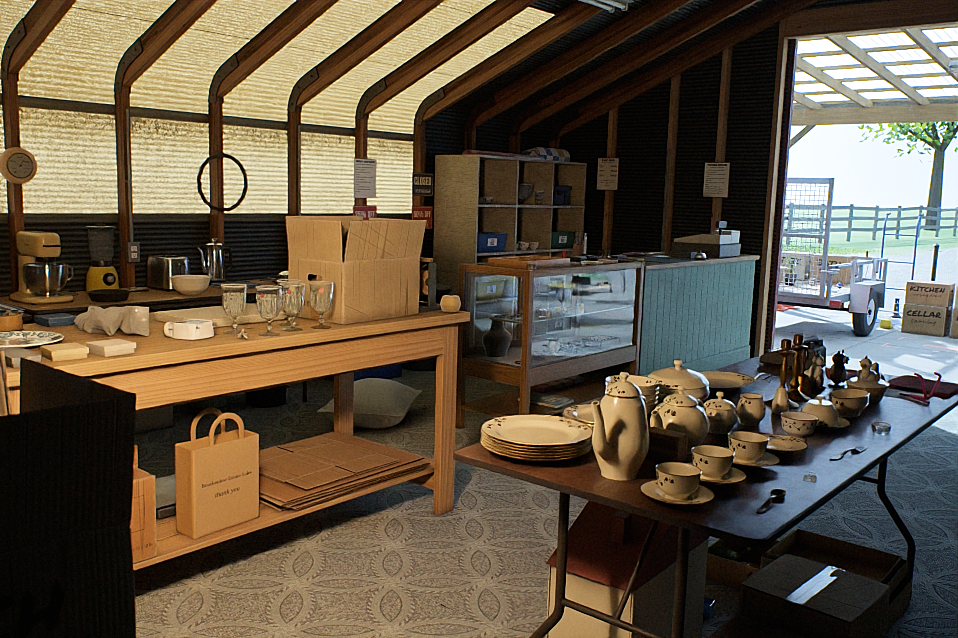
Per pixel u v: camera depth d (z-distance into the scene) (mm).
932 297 8968
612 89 7677
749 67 6975
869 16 6271
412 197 6867
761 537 1579
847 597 2383
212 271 5253
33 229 4701
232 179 5612
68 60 4690
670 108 7355
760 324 7017
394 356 3313
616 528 2322
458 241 6797
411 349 3380
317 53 5475
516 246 7193
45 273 4252
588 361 5077
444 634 2658
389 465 3507
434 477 3624
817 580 2484
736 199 7147
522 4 5264
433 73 6279
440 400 3560
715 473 1849
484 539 3394
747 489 1838
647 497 1772
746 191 7088
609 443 1849
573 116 7958
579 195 7774
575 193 7800
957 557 3351
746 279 6716
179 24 4452
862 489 4115
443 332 3514
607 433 1853
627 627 1942
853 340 8568
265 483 3253
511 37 6025
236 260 5702
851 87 9894
